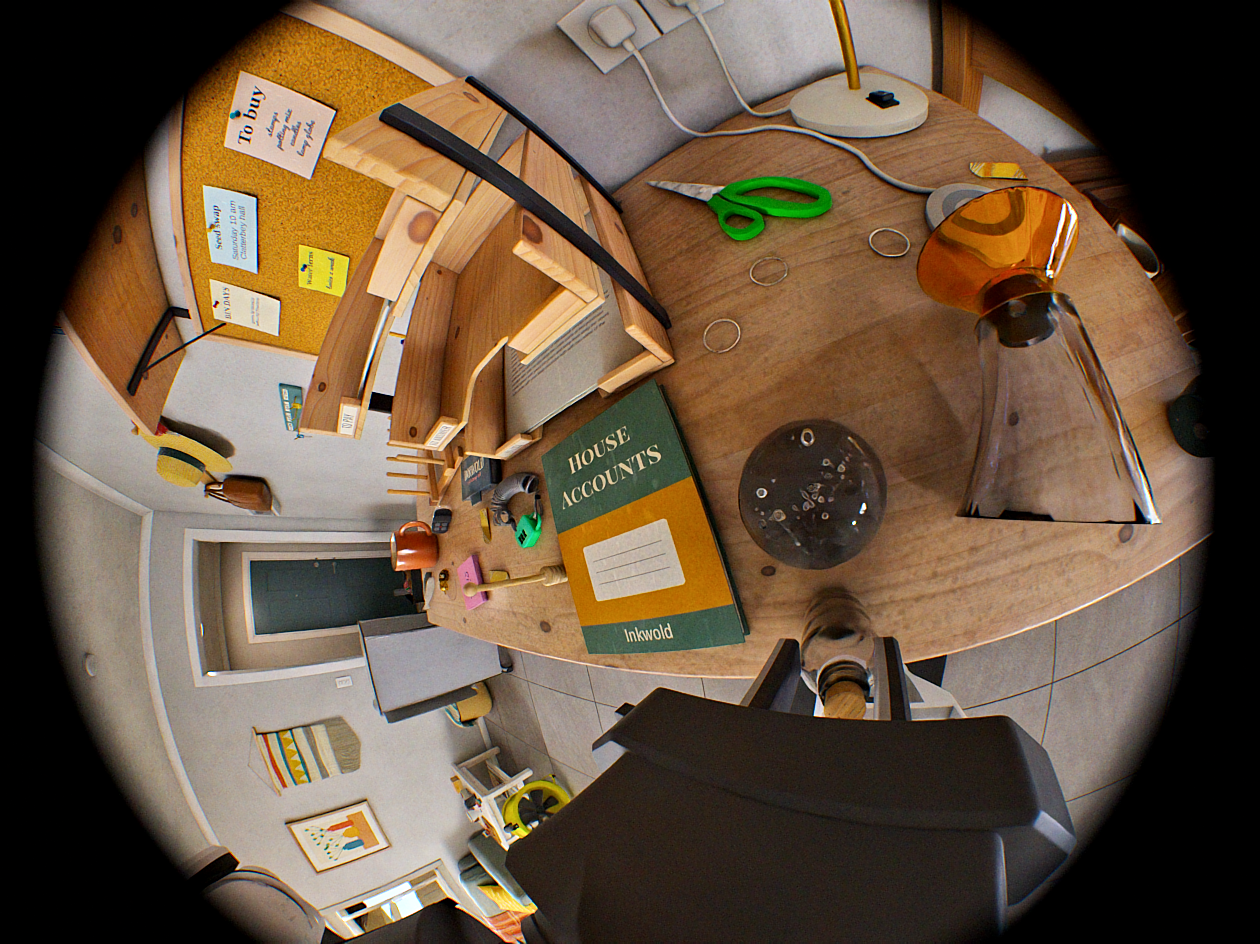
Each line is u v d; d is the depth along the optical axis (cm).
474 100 9.6
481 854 108.2
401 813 102.9
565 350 29.2
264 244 15.4
